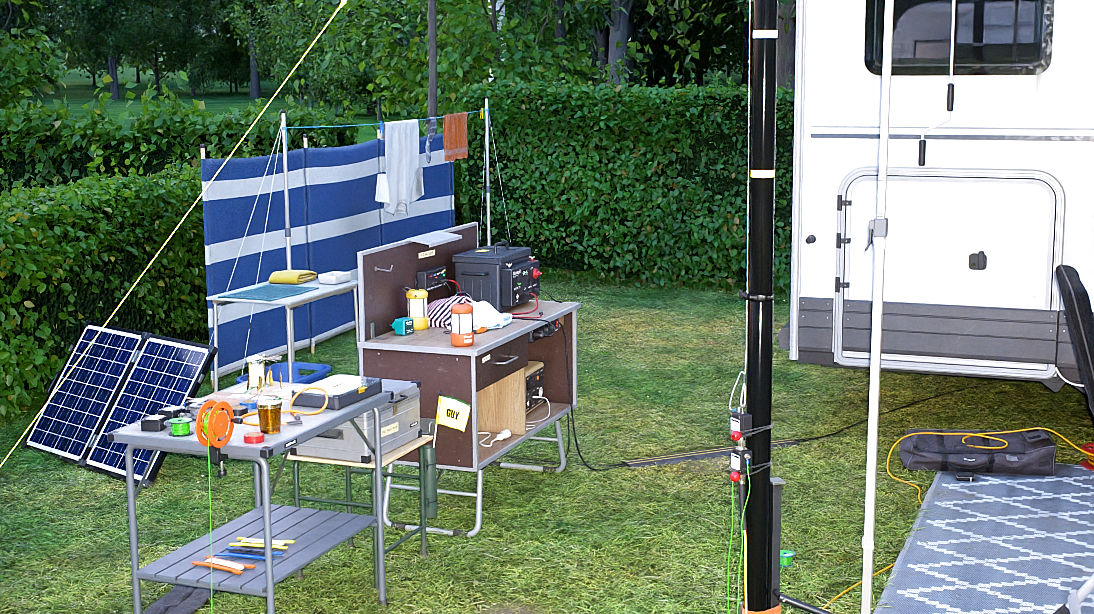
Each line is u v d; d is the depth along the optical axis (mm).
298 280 7422
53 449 6684
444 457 5436
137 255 7838
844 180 6565
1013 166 6305
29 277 7265
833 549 5360
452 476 6352
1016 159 6296
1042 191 6268
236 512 5818
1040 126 6240
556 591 4977
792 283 6726
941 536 5503
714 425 7104
